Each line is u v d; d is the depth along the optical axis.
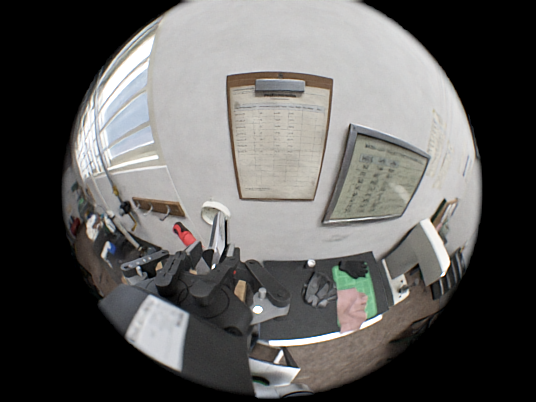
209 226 0.491
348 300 0.406
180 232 0.248
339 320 0.329
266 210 0.419
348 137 0.261
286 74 0.193
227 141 0.289
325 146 0.284
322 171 0.328
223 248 0.137
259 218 0.443
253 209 0.418
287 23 0.105
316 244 0.543
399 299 0.380
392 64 0.110
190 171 0.340
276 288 0.070
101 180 0.371
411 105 0.166
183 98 0.215
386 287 0.553
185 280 0.063
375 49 0.101
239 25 0.107
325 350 0.500
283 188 0.360
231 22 0.096
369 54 0.120
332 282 0.505
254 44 0.149
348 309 0.357
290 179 0.343
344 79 0.185
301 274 0.568
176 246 0.676
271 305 0.060
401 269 0.495
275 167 0.324
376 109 0.212
